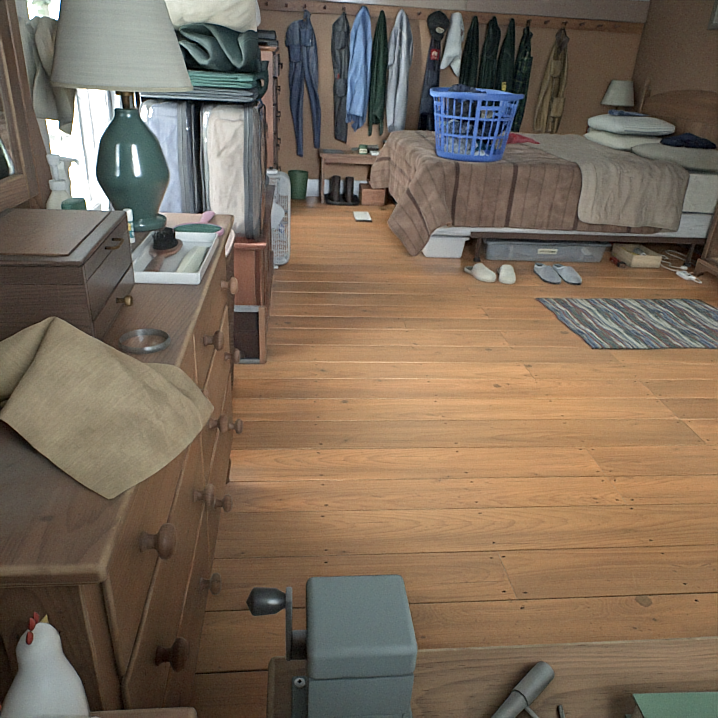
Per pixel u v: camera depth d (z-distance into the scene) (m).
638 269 4.109
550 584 1.563
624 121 4.561
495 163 3.702
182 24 2.099
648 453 2.125
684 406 2.441
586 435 2.208
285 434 2.113
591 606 1.505
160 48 1.197
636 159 3.861
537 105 5.483
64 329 0.643
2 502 0.549
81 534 0.519
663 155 4.001
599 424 2.281
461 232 3.883
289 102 5.330
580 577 1.590
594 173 3.712
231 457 1.977
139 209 1.349
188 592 1.011
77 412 0.614
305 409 2.269
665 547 1.707
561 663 0.488
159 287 1.057
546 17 5.203
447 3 5.094
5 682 0.573
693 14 4.657
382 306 3.250
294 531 1.687
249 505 1.773
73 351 0.626
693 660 0.497
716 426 2.313
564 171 3.728
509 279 3.669
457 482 1.921
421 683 0.466
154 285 1.065
